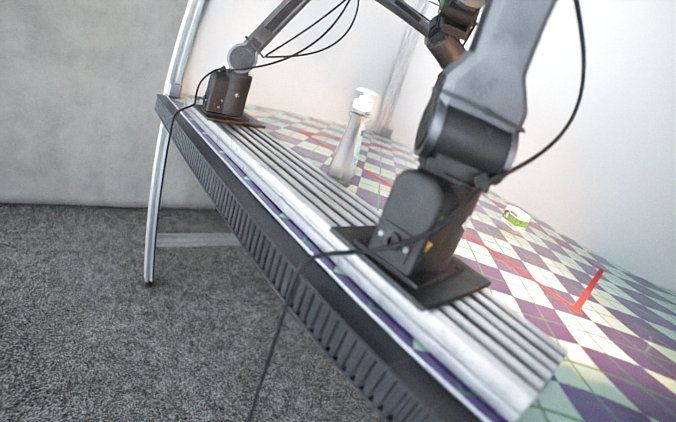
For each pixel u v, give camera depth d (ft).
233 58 2.083
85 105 4.328
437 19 1.725
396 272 0.950
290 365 3.637
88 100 4.325
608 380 0.898
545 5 0.688
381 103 4.991
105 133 4.722
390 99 4.884
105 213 5.047
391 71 4.817
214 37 3.276
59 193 4.603
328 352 0.952
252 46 2.075
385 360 0.797
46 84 3.872
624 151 2.576
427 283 0.931
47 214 4.328
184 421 2.482
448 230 0.965
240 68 2.082
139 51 4.472
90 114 4.437
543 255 2.052
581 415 0.721
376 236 0.999
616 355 1.062
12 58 3.577
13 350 2.452
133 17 4.163
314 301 1.025
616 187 2.626
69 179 4.628
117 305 3.441
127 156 5.121
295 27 3.725
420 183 0.901
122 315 3.342
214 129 2.050
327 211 1.293
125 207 5.468
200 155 1.826
